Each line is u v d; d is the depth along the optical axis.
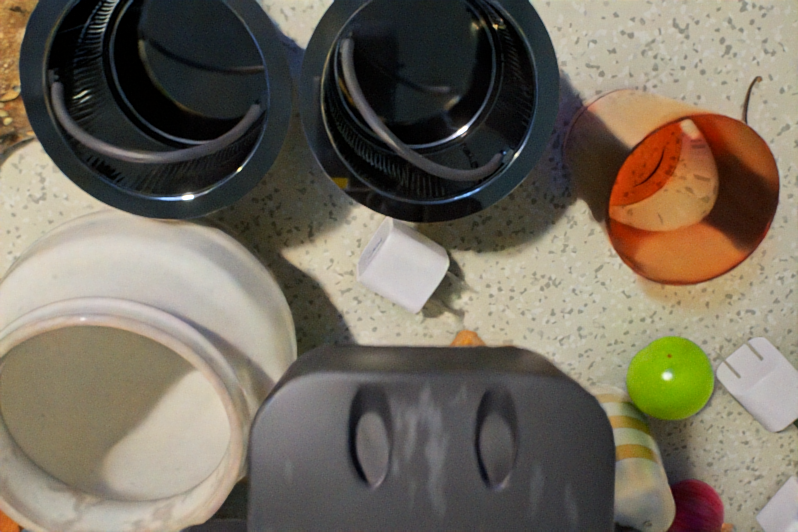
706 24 0.340
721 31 0.341
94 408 0.352
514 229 0.368
